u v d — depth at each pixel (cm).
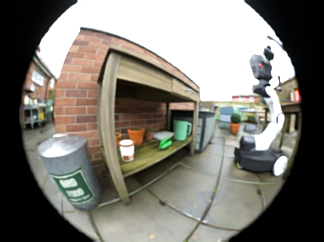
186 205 29.6
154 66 36.8
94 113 58.7
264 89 36.1
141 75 33.3
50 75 123.5
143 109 99.1
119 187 26.2
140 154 51.3
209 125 113.0
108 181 44.2
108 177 48.6
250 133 155.2
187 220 18.5
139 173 61.9
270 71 23.7
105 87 22.7
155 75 39.3
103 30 42.2
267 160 24.5
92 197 19.8
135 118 91.9
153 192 42.1
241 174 40.8
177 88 54.0
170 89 49.1
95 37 41.3
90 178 25.0
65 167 13.6
